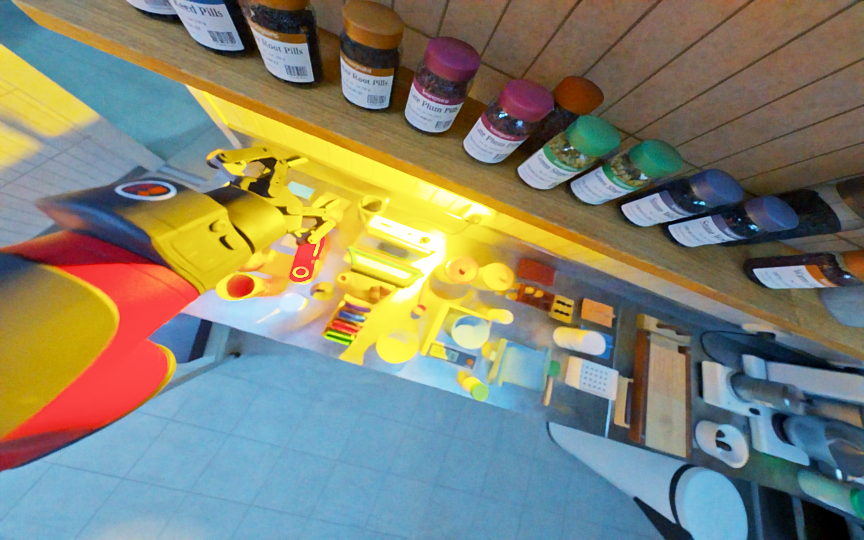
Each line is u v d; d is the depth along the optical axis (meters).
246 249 0.182
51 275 0.101
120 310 0.116
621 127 0.338
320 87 0.298
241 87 0.271
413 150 0.300
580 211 0.337
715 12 0.216
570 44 0.269
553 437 1.487
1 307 0.089
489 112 0.256
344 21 0.214
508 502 1.341
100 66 1.619
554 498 1.402
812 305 0.395
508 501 1.341
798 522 1.428
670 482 0.965
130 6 0.271
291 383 1.283
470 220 0.674
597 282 0.873
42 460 0.991
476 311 0.760
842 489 0.797
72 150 1.122
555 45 0.274
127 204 0.117
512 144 0.274
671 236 0.354
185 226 0.131
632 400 0.782
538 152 0.282
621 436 0.737
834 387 0.790
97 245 0.119
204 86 0.275
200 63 0.268
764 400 0.756
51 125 1.022
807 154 0.298
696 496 0.914
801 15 0.203
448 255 0.803
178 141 1.575
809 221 0.298
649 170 0.256
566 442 1.388
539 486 1.404
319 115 0.284
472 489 1.319
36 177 1.069
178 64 0.261
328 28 0.336
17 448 0.123
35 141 1.008
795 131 0.280
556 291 0.860
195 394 1.175
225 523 1.055
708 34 0.230
